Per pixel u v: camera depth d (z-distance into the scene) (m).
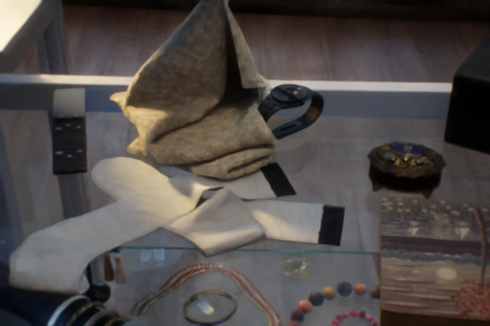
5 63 1.435
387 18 3.234
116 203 1.000
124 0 3.283
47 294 1.086
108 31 3.162
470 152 2.605
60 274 0.902
